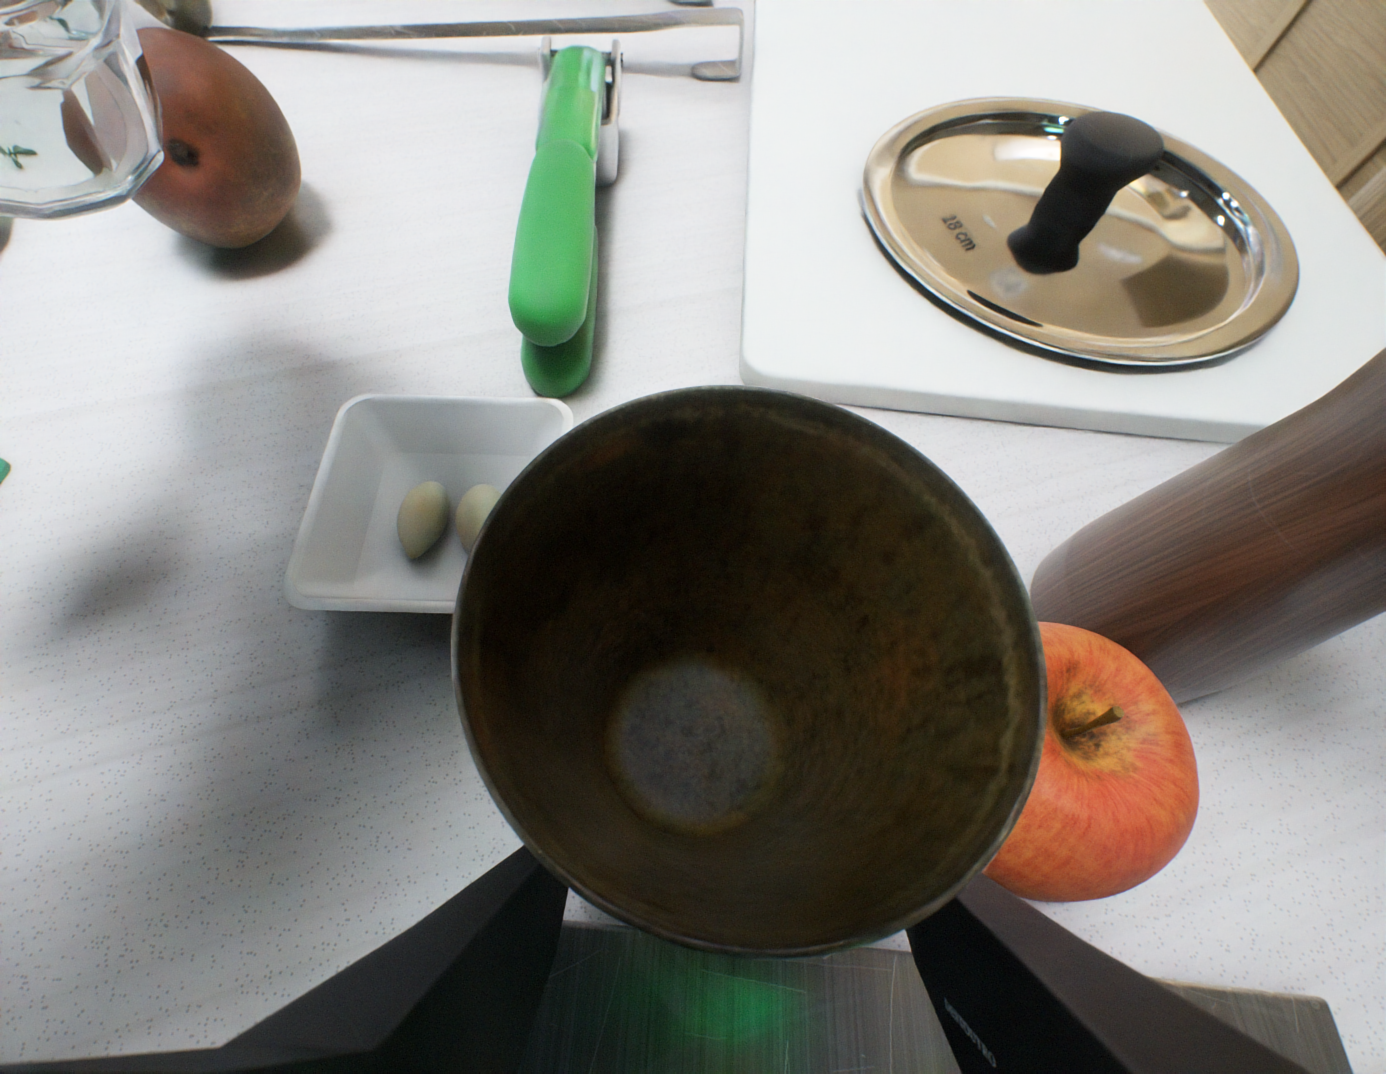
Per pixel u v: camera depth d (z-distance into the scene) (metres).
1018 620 0.091
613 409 0.104
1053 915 0.159
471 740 0.078
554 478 0.104
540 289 0.200
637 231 0.285
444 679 0.183
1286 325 0.250
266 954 0.150
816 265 0.258
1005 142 0.303
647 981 0.144
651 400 0.106
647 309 0.260
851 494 0.115
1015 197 0.276
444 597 0.185
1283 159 0.307
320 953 0.150
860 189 0.285
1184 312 0.250
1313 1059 0.143
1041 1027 0.068
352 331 0.249
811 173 0.290
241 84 0.227
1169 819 0.120
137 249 0.267
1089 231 0.265
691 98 0.342
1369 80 1.417
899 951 0.150
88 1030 0.142
